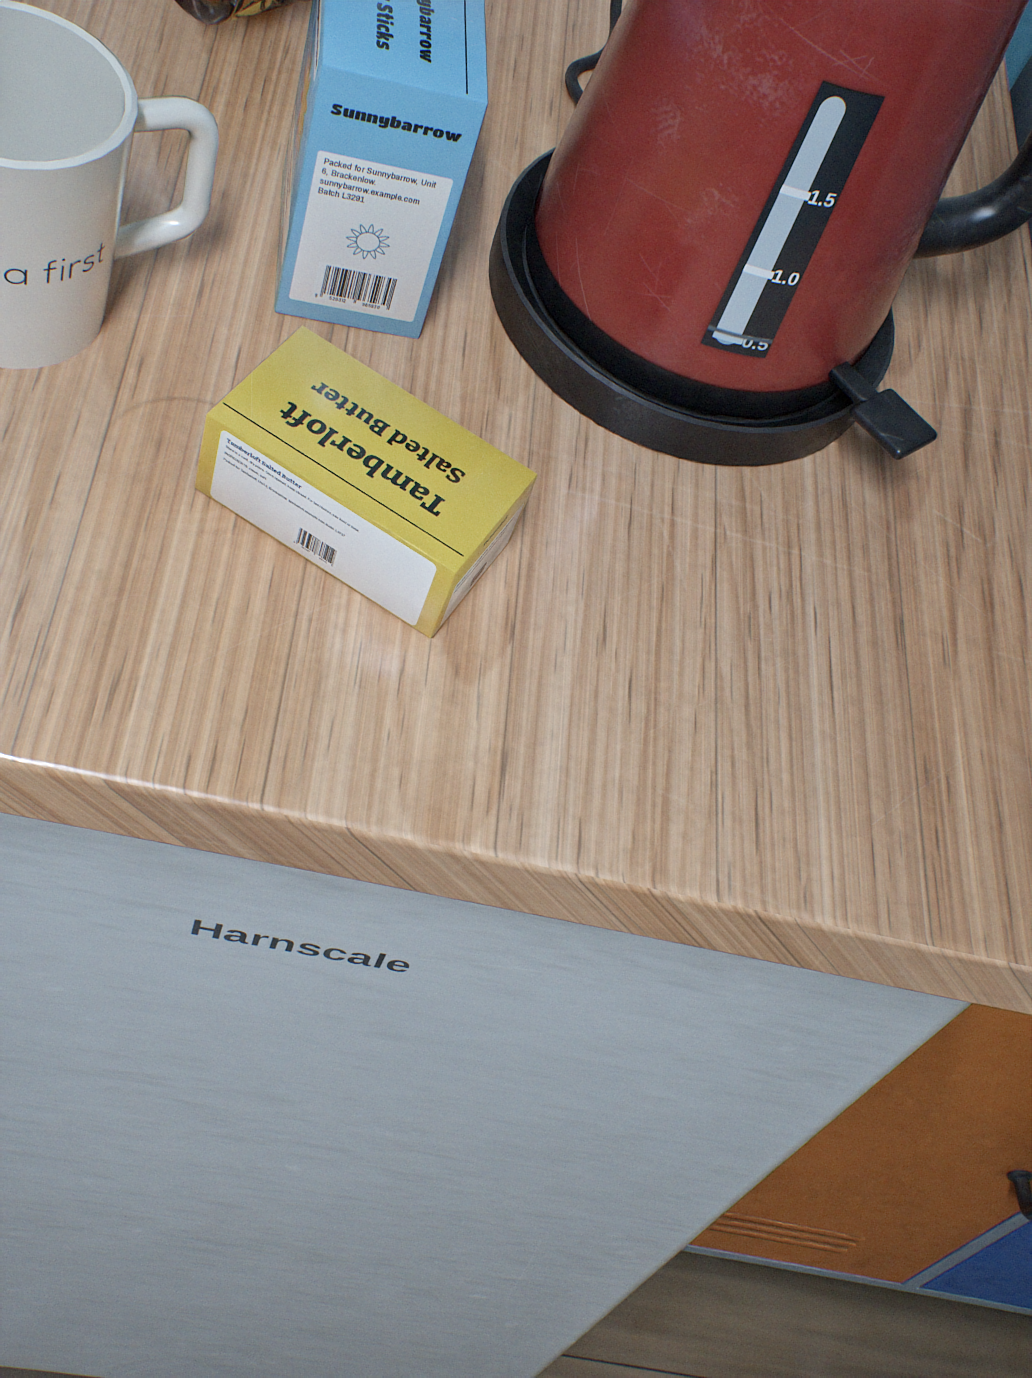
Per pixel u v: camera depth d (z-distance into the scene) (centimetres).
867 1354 144.7
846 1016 68.0
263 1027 73.0
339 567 60.1
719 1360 140.9
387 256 65.2
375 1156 84.7
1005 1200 123.7
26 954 68.7
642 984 67.1
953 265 81.5
